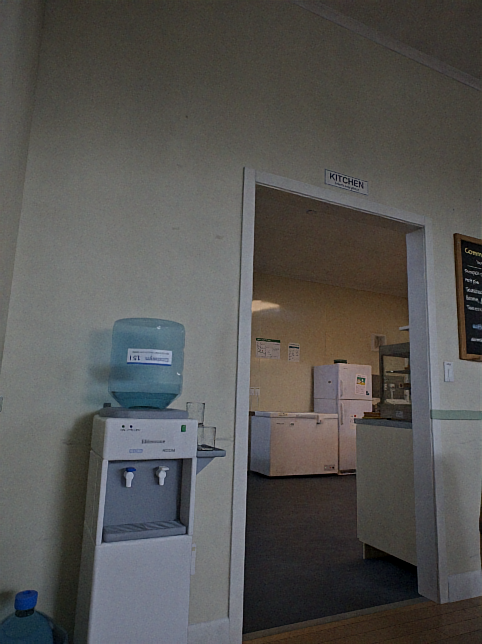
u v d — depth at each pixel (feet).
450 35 8.764
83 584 4.770
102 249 5.945
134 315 6.005
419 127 9.039
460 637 6.459
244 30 7.475
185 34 6.969
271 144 7.387
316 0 8.094
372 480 9.558
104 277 5.905
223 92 7.122
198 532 5.968
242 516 6.217
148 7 6.754
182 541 4.717
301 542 10.512
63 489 5.345
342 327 24.270
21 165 4.844
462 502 8.105
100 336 5.777
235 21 7.420
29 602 4.390
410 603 7.480
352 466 20.582
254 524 11.892
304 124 7.752
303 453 19.476
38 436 5.310
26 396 5.314
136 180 6.286
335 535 11.160
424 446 8.094
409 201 8.615
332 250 19.337
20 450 5.210
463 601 7.651
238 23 7.441
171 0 6.945
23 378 5.327
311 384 22.894
